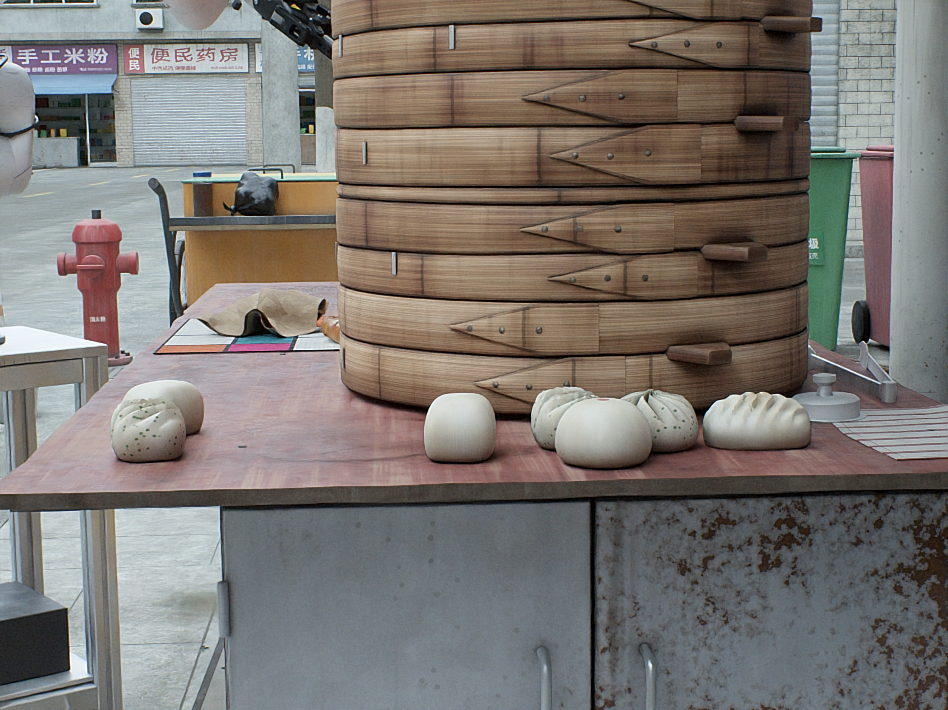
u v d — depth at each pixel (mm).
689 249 1597
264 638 1479
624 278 1570
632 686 1504
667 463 1395
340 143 1736
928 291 3053
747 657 1506
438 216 1608
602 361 1579
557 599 1489
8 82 2437
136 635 3222
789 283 1691
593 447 1364
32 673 2506
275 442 1513
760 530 1491
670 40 1550
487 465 1397
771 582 1498
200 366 2016
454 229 1599
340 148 1736
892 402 1688
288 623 1478
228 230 5853
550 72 1548
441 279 1614
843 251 6876
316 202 5857
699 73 1569
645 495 1392
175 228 5446
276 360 2061
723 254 1586
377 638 1485
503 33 1554
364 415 1651
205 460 1434
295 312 2333
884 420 1578
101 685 2508
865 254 7280
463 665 1492
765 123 1587
